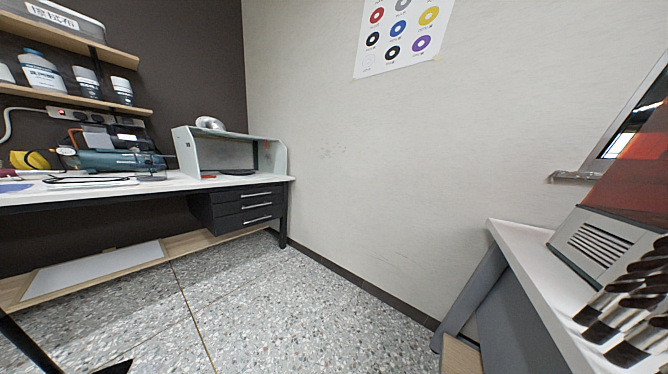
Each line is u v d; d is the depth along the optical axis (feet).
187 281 2.789
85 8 2.084
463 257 1.809
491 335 1.227
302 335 2.072
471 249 1.747
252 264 3.322
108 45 2.289
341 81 2.260
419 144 1.837
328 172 2.770
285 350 1.901
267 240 4.278
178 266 3.126
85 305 2.264
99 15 2.169
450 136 1.650
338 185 2.696
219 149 3.189
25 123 2.034
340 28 2.109
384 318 2.369
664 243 0.399
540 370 0.781
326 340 2.033
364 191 2.413
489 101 1.430
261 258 3.531
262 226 4.159
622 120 1.171
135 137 2.393
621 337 0.474
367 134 2.192
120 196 1.654
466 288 1.640
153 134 2.898
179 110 3.052
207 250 3.682
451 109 1.600
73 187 1.426
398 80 1.829
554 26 1.156
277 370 1.720
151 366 1.685
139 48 2.493
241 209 2.709
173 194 1.977
